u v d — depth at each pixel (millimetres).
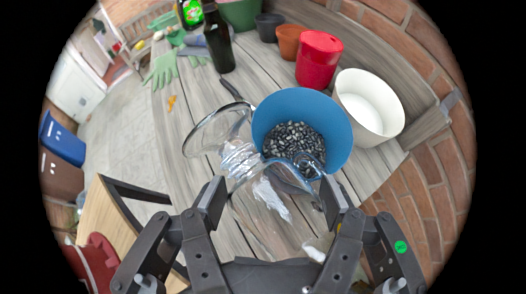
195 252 50
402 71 196
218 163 286
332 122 227
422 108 188
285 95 225
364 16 210
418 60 157
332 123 228
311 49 229
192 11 443
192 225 69
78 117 1490
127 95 1666
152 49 510
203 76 379
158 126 331
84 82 1253
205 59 411
